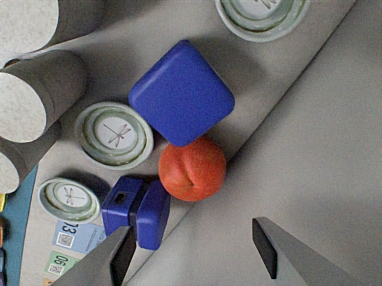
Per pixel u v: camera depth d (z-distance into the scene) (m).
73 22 0.158
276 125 0.270
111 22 0.224
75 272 0.074
